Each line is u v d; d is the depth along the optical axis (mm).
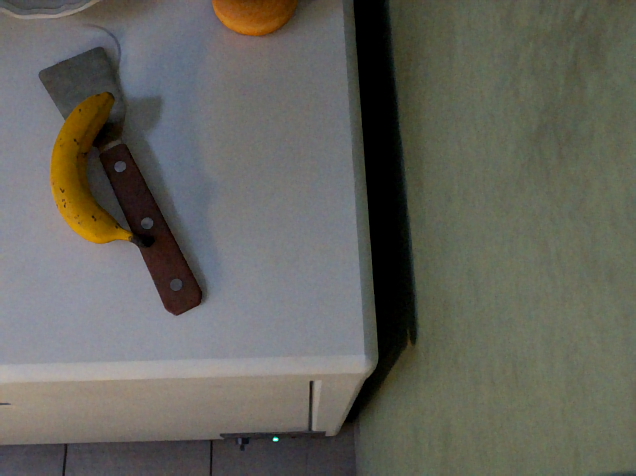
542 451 301
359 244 621
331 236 624
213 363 584
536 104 296
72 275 615
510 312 341
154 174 652
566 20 260
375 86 887
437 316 525
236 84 688
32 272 617
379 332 924
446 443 505
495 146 358
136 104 681
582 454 257
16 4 689
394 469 809
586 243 248
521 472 331
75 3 686
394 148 730
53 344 592
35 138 669
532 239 306
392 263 773
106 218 608
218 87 687
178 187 646
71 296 608
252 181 647
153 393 732
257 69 694
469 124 411
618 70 220
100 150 648
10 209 641
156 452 1370
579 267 255
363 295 603
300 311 598
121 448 1374
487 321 384
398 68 686
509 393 347
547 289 289
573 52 255
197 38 710
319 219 631
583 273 252
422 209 576
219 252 621
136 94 686
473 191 406
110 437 1244
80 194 611
